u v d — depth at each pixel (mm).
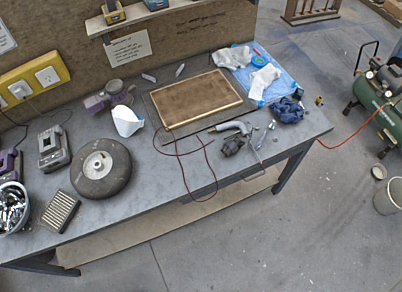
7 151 943
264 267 1508
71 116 1107
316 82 2337
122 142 1007
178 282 1496
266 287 1438
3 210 849
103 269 1555
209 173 912
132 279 1517
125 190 896
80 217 848
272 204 1732
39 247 789
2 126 1061
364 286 1348
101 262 1582
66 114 1116
